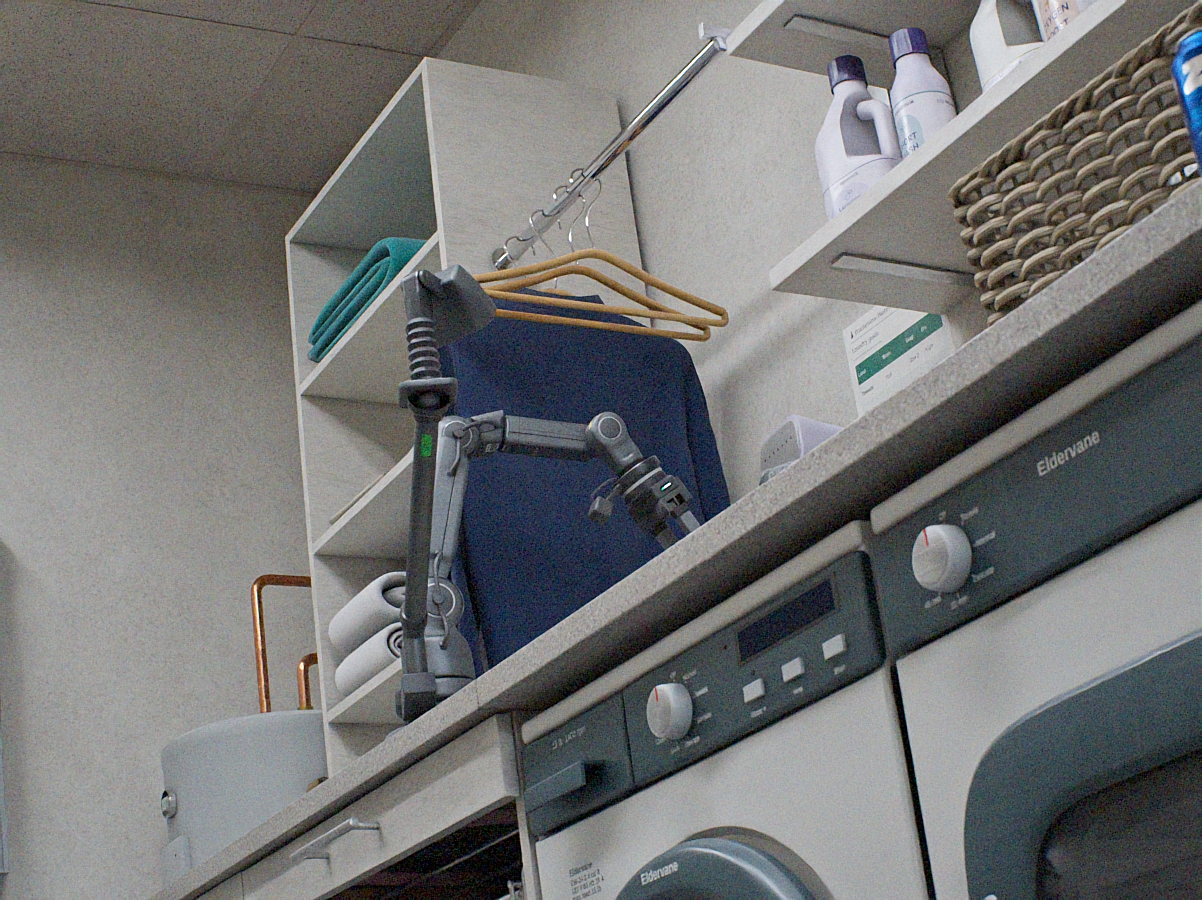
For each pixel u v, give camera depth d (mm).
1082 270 1370
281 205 4527
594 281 3232
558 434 2684
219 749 3496
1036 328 1408
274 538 4202
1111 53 2077
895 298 2575
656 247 3294
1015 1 2379
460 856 2579
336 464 3582
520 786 2103
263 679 3842
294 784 3456
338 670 3353
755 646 1742
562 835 2022
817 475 1623
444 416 2805
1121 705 1308
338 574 3499
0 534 3906
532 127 3294
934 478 1558
